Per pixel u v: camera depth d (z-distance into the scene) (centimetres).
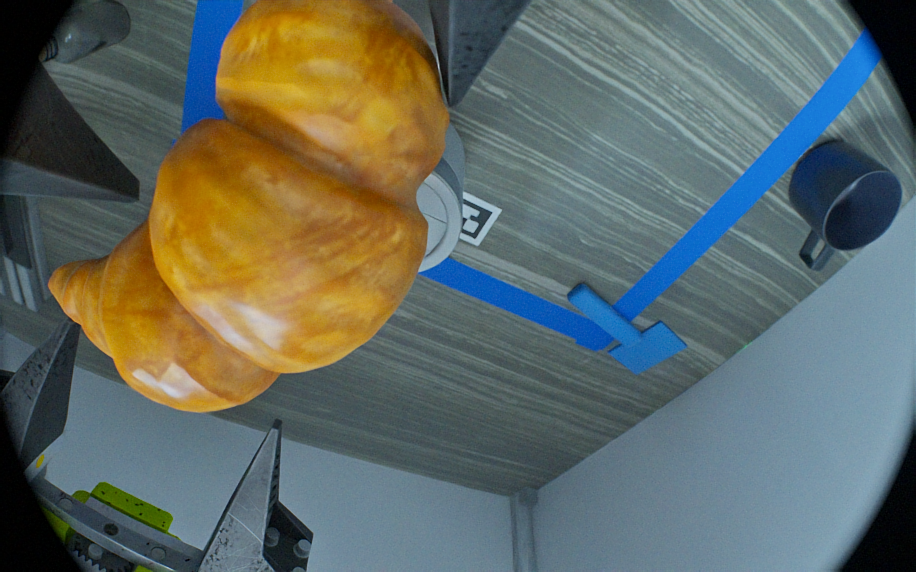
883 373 35.5
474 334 52.2
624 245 42.8
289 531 15.5
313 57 7.2
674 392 59.2
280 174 7.4
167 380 8.3
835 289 43.6
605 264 44.5
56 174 7.0
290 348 8.3
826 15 27.4
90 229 43.0
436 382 58.9
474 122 35.1
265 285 7.4
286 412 65.4
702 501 49.3
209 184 7.2
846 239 34.8
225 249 7.2
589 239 42.4
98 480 52.2
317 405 63.7
